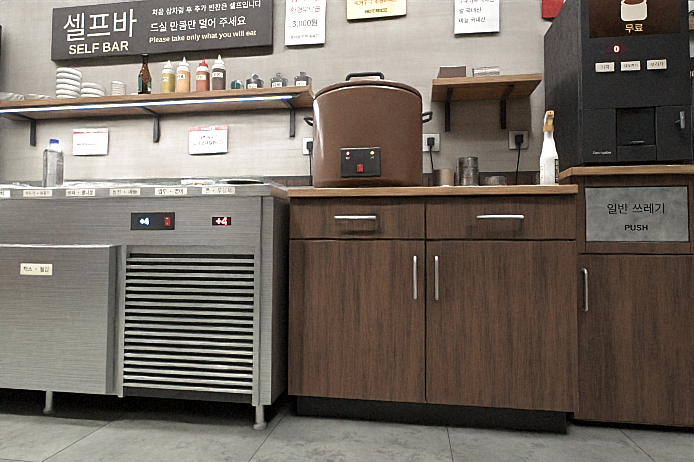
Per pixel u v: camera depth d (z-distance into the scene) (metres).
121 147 2.402
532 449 1.381
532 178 2.061
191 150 2.323
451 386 1.505
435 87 1.944
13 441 1.416
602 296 1.553
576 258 1.572
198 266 1.518
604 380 1.541
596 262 1.561
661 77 1.541
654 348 1.520
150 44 2.368
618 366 1.536
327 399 1.638
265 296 1.495
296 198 1.652
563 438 1.461
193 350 1.508
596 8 1.584
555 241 1.472
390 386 1.537
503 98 2.048
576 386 1.444
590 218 1.572
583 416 1.547
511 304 1.486
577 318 1.563
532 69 2.081
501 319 1.489
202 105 2.214
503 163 2.084
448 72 1.960
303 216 1.611
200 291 1.513
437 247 1.532
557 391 1.452
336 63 2.232
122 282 1.561
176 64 2.371
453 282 1.518
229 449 1.369
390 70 2.187
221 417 1.622
